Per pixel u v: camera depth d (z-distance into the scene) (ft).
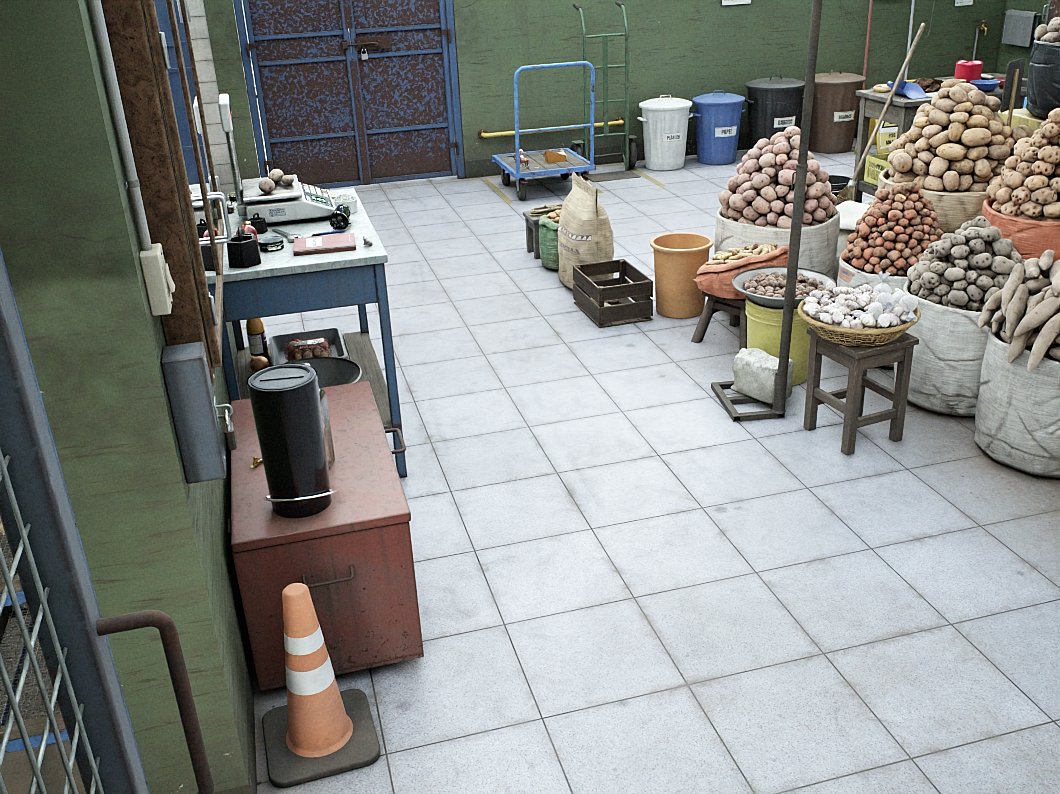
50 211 5.416
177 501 6.278
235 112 24.524
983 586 9.794
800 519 11.014
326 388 10.729
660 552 10.556
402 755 8.114
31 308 5.589
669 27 26.526
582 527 11.057
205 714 6.962
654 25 26.399
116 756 2.419
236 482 8.958
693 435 12.908
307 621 7.702
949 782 7.624
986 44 29.188
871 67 28.516
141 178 6.026
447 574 10.362
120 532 6.259
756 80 26.989
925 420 13.008
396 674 9.001
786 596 9.784
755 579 10.056
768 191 15.562
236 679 7.600
